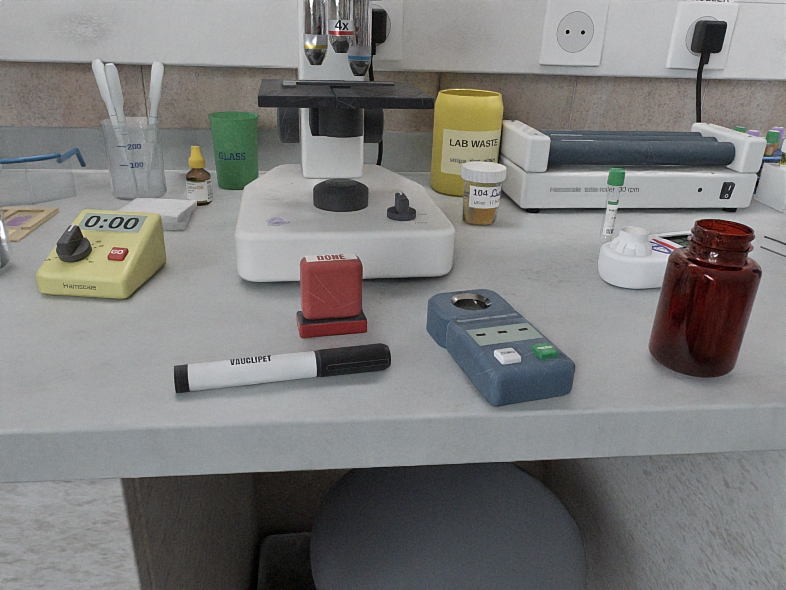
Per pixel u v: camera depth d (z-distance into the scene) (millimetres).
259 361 395
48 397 381
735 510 648
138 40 794
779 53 884
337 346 450
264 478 1151
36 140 857
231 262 590
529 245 660
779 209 810
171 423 362
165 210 670
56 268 506
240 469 378
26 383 394
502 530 752
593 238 688
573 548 732
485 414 381
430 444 385
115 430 358
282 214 564
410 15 814
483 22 827
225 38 803
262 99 489
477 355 397
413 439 382
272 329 470
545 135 735
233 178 811
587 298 541
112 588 432
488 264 606
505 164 813
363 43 567
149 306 499
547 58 845
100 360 422
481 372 390
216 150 803
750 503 625
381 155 861
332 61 641
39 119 854
